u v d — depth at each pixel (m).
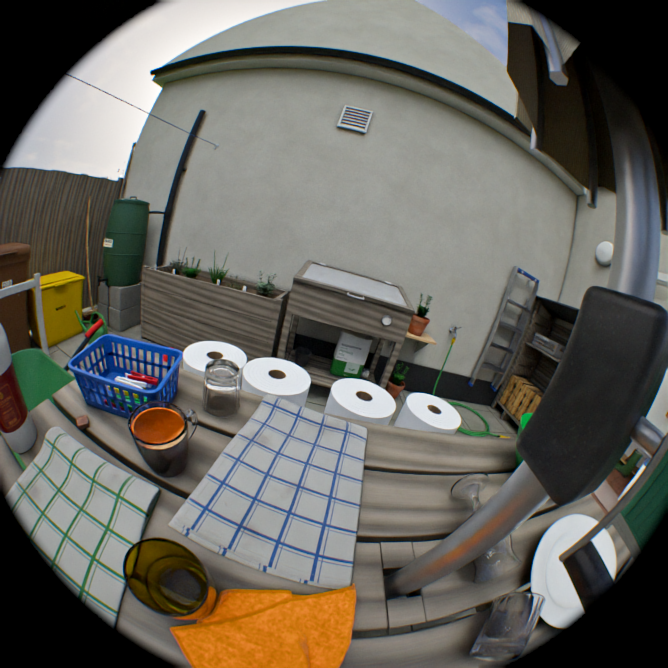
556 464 0.077
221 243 1.877
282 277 1.977
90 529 0.086
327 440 0.407
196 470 0.261
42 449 0.107
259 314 1.618
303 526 0.232
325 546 0.209
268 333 1.660
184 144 1.535
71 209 1.001
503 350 2.050
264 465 0.313
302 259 1.931
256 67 1.265
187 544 0.153
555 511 0.257
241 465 0.296
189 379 0.447
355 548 0.218
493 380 2.254
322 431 0.422
